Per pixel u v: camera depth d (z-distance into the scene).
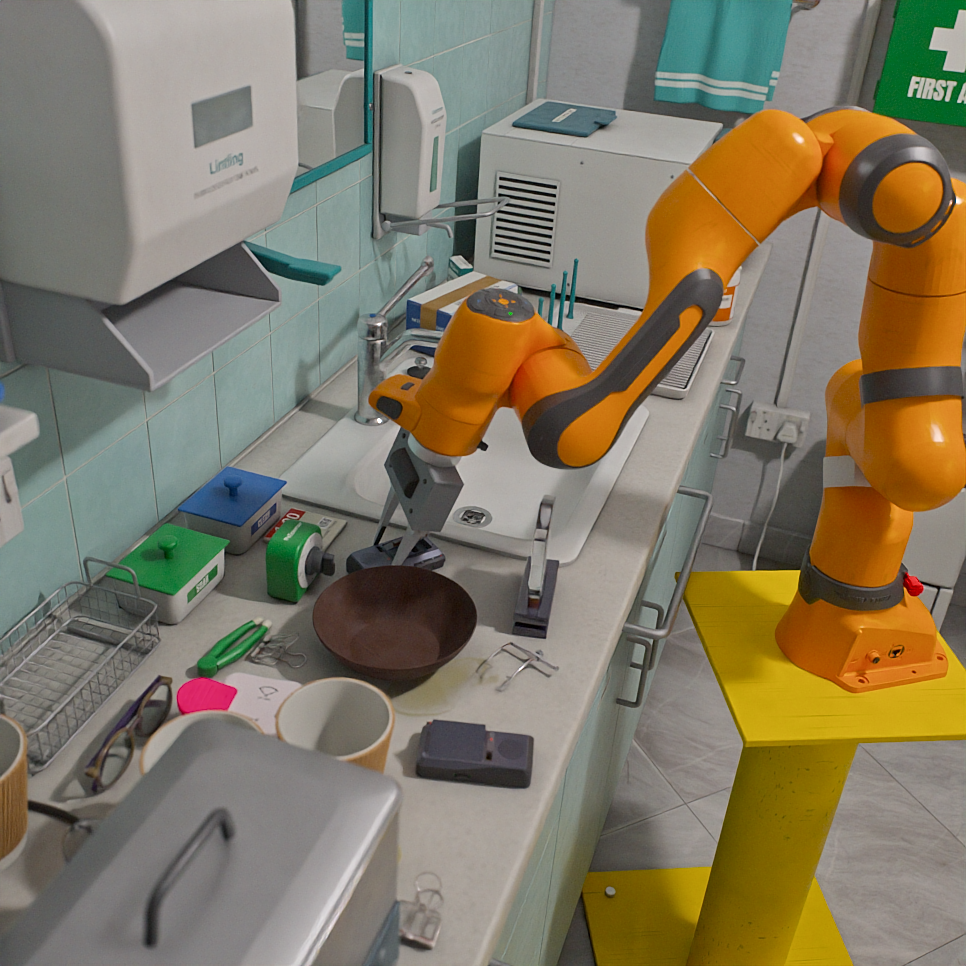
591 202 1.984
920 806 2.177
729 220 1.045
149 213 0.900
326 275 1.146
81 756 1.012
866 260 2.468
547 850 1.264
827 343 2.591
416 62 1.780
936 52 2.114
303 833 0.689
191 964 0.605
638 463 1.566
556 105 2.181
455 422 1.124
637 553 1.365
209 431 1.413
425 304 1.808
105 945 0.612
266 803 0.708
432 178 1.726
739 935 1.642
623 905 1.912
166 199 0.918
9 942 0.613
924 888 2.002
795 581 1.549
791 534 2.852
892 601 1.329
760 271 2.338
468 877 0.922
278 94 1.053
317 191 1.549
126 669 1.119
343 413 1.641
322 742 0.990
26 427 0.727
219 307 1.149
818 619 1.354
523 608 1.203
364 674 1.098
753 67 2.287
